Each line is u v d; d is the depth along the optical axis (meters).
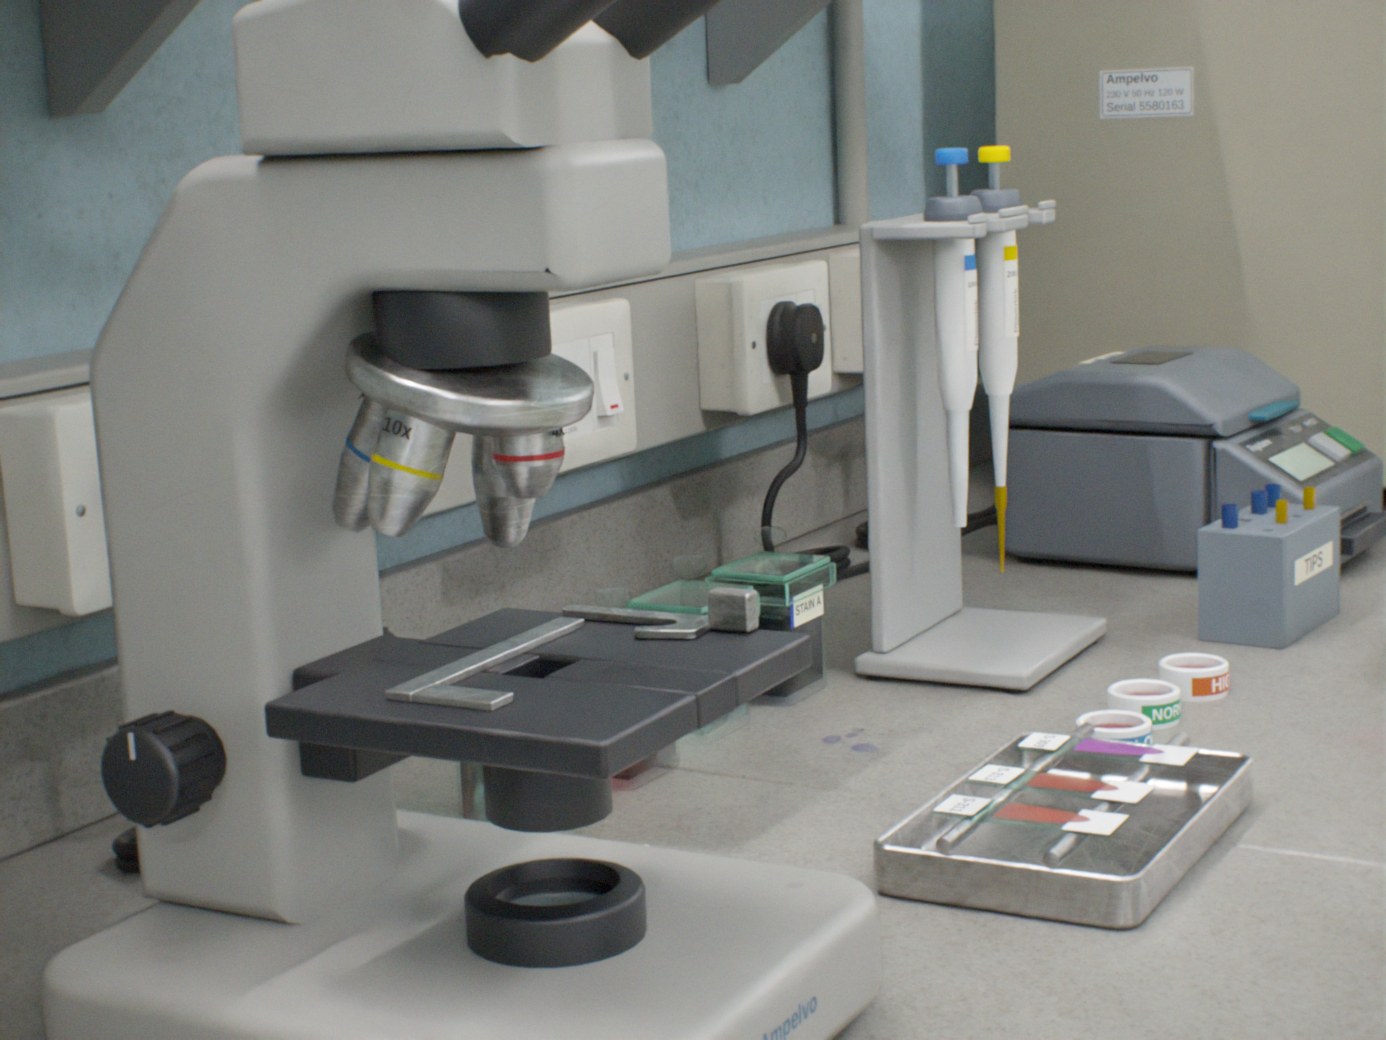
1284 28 1.562
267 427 0.733
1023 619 1.280
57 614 0.957
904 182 1.752
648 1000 0.688
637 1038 0.661
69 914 0.916
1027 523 1.469
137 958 0.741
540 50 0.646
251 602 0.740
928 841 0.937
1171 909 0.866
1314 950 0.820
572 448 1.220
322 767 0.749
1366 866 0.903
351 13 0.665
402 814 0.877
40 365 0.965
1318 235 1.577
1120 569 1.455
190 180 0.719
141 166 1.053
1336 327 1.582
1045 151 1.669
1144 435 1.565
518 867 0.760
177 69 1.070
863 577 1.466
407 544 1.243
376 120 0.668
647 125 0.711
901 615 1.229
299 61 0.678
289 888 0.759
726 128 1.514
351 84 0.670
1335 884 0.885
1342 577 1.404
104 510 0.765
